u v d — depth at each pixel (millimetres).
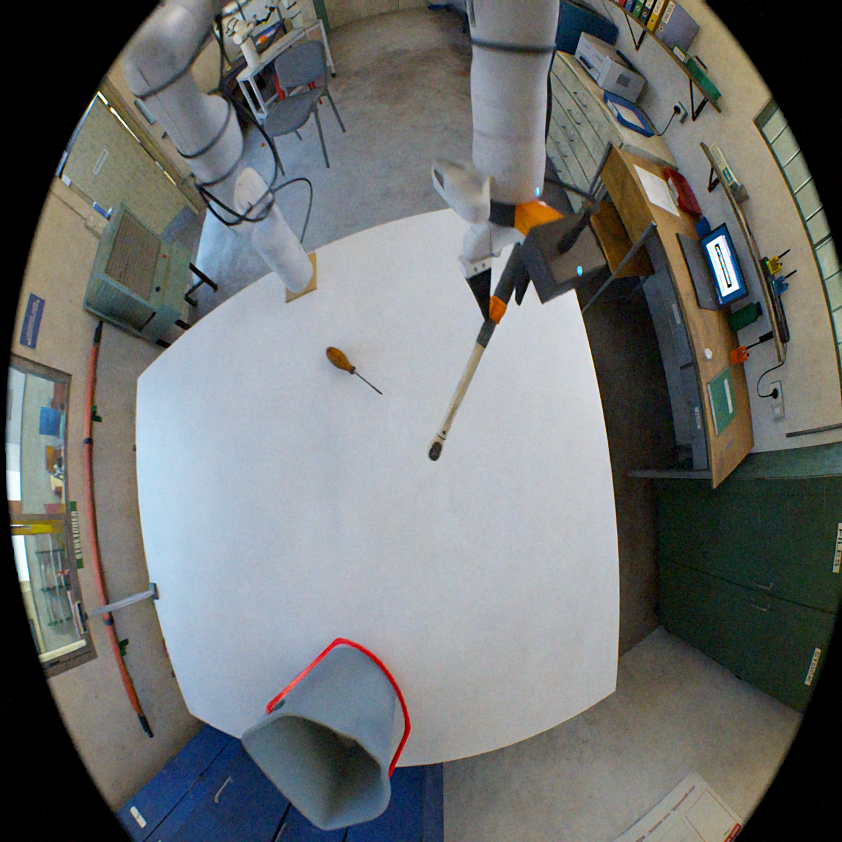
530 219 195
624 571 1394
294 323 656
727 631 596
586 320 1503
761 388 594
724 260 598
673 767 430
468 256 261
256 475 632
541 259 179
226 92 141
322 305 657
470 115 1642
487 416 630
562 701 574
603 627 586
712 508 823
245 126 1722
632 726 822
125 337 867
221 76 113
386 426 633
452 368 639
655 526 1405
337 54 1810
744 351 608
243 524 624
